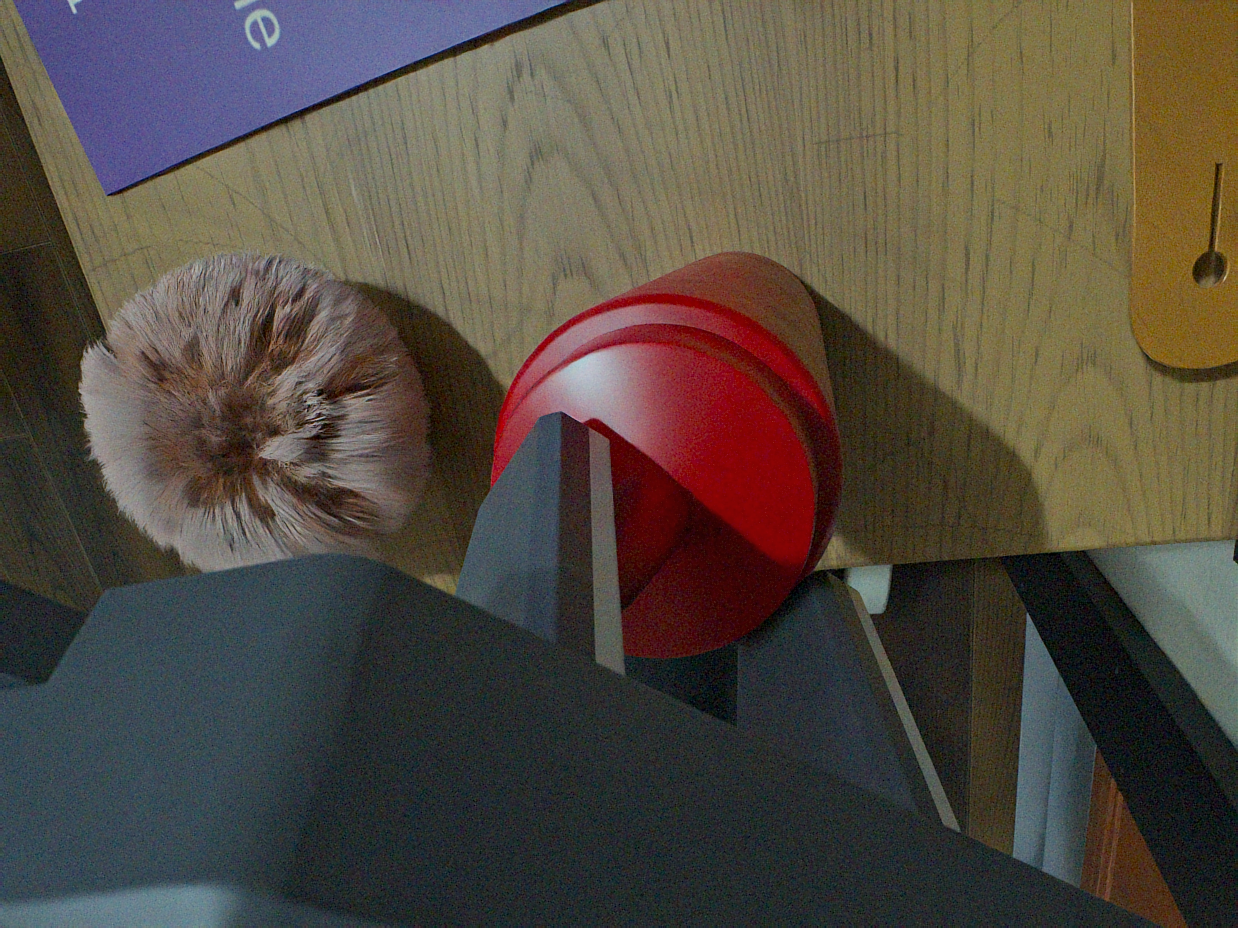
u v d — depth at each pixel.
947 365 0.270
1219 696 0.497
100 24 0.242
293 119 0.253
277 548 0.238
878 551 0.303
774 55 0.233
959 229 0.250
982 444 0.281
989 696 1.215
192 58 0.244
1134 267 0.230
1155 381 0.265
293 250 0.272
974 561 1.121
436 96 0.246
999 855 0.075
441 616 0.050
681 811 0.053
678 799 0.054
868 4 0.225
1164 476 0.279
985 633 1.169
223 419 0.221
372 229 0.267
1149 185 0.221
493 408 0.292
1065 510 0.288
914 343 0.267
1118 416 0.271
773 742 0.119
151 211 0.270
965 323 0.263
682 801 0.054
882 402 0.277
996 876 0.072
